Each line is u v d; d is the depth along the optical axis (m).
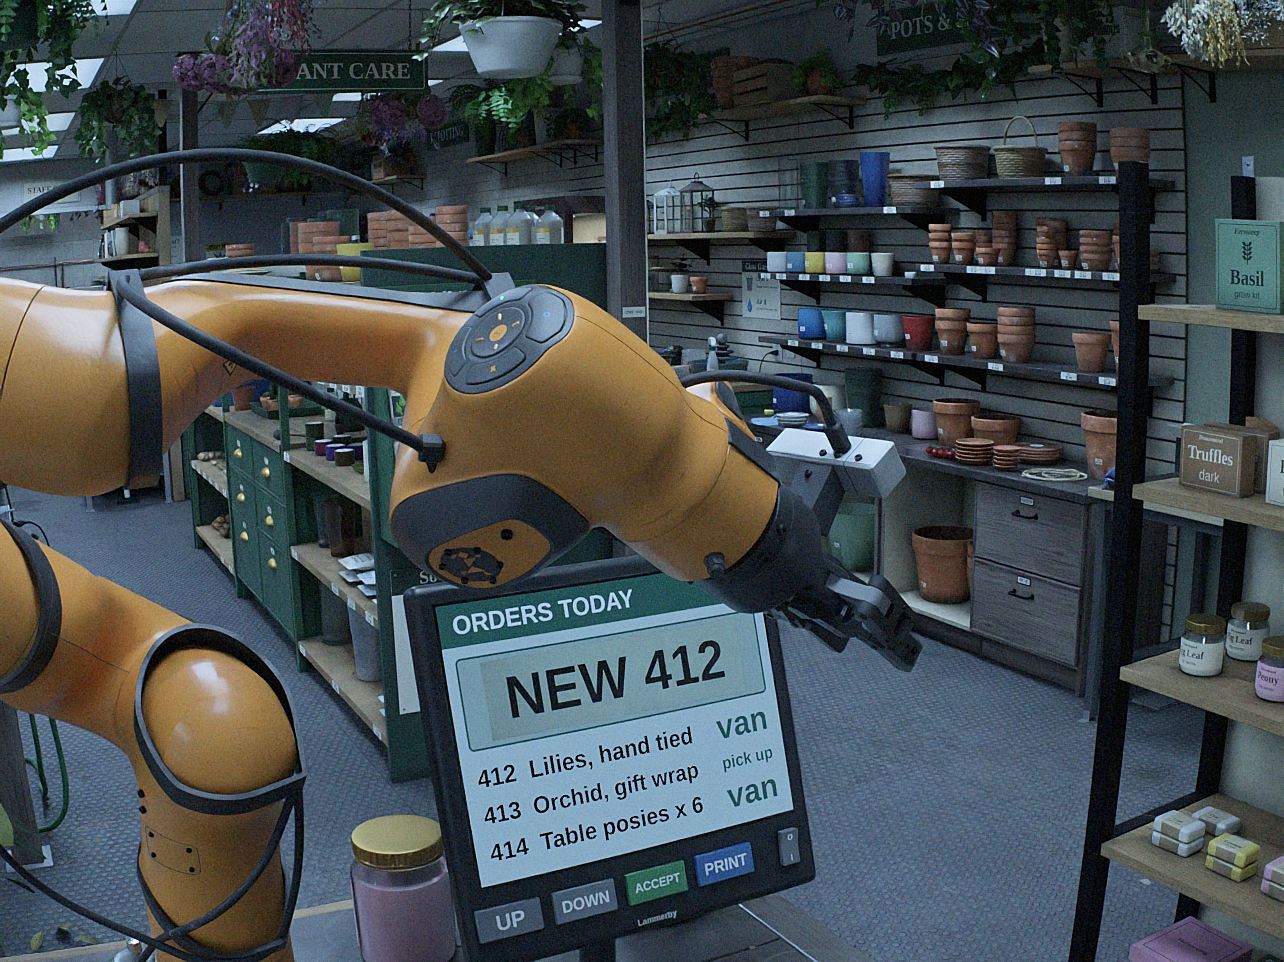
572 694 0.953
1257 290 1.924
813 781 3.855
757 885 1.000
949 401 5.425
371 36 6.629
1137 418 2.080
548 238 4.200
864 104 5.850
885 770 3.914
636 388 0.634
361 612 4.004
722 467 0.676
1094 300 4.766
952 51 5.294
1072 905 2.999
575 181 8.608
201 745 0.789
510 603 0.942
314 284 0.731
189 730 0.791
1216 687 2.021
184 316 0.669
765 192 6.663
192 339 0.555
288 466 4.784
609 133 3.832
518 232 3.989
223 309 0.690
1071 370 4.644
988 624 4.831
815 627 0.838
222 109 7.696
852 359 6.183
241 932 0.891
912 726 4.269
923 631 5.292
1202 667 2.065
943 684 4.668
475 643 0.926
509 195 9.664
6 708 3.148
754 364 6.946
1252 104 3.956
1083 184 4.395
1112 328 4.415
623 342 0.637
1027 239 5.046
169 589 6.185
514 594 0.945
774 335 6.747
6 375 0.605
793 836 1.012
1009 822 3.499
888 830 3.497
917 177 5.297
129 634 0.882
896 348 5.600
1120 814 3.489
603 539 4.095
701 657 1.004
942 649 5.075
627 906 0.949
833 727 4.290
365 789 3.842
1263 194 2.153
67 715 0.863
